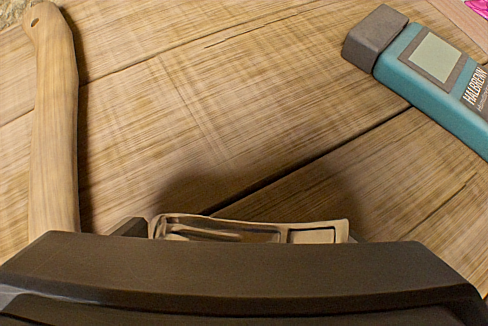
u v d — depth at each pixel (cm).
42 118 17.1
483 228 16.5
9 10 27.4
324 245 7.1
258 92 21.1
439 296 5.0
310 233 12.0
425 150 19.1
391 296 5.0
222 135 19.4
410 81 19.3
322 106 20.6
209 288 5.3
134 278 5.4
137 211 17.0
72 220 14.7
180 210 17.1
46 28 21.3
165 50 23.3
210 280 5.5
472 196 17.6
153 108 20.3
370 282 5.5
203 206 17.2
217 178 18.0
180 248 6.7
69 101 18.1
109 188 17.6
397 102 21.0
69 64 19.6
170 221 13.7
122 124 19.7
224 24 24.5
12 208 16.8
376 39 20.4
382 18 21.6
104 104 20.5
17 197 17.1
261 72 21.9
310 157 18.9
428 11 26.7
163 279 5.4
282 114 20.2
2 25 27.9
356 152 19.0
